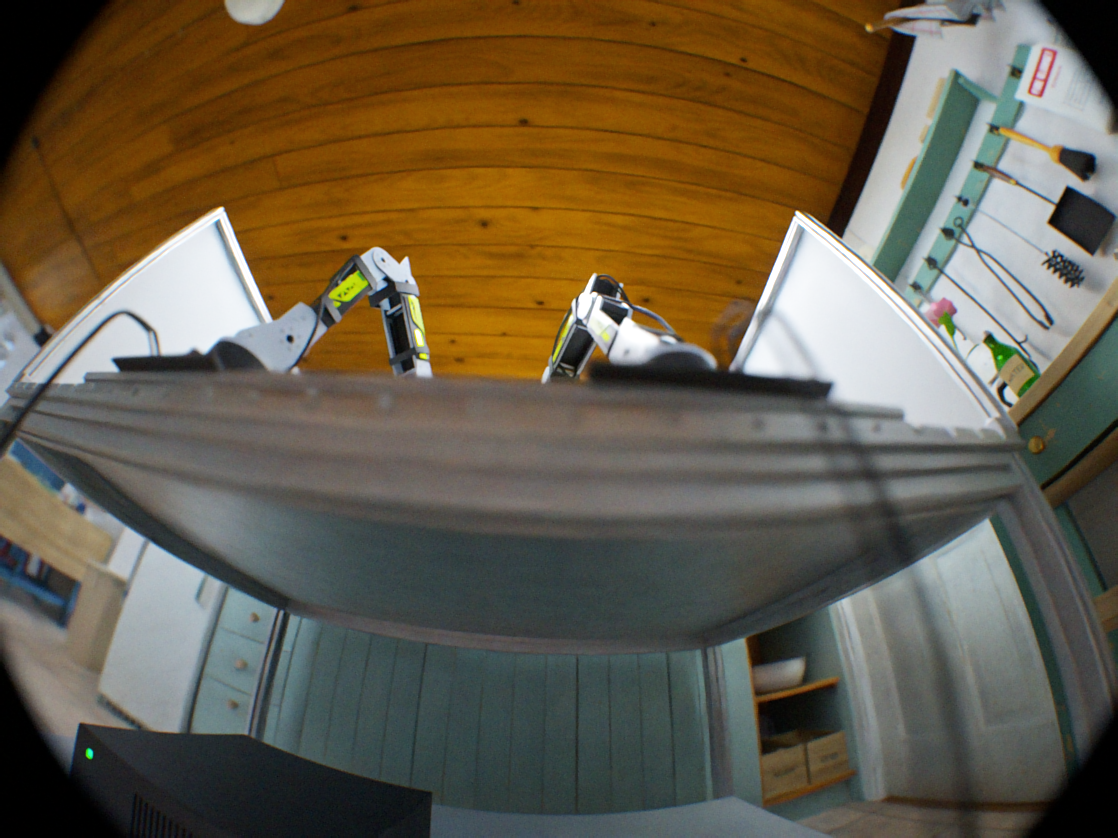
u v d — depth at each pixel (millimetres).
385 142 1016
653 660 958
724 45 771
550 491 172
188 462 157
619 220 1284
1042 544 155
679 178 1145
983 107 406
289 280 1408
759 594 510
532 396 222
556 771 727
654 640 856
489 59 837
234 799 168
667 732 809
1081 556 267
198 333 563
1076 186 248
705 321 1629
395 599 557
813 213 1196
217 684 689
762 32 715
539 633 771
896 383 407
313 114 887
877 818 450
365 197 1166
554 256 1404
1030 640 357
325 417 180
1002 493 192
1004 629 433
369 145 1016
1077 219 260
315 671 815
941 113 475
